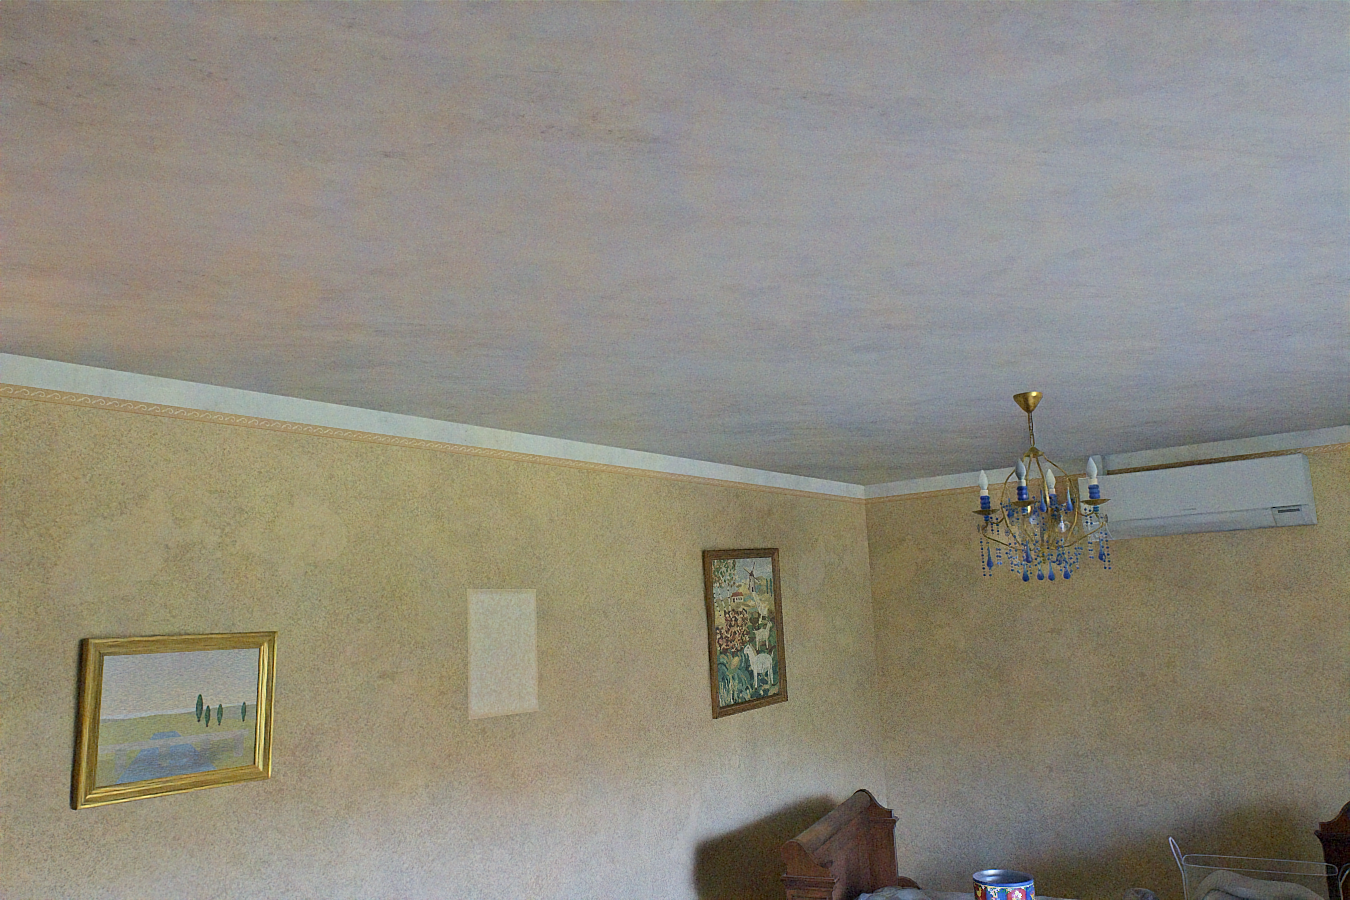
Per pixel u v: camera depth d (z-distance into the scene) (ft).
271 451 9.952
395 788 10.529
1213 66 4.622
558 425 12.197
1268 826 14.786
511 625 12.033
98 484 8.682
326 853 9.846
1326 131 5.324
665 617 14.240
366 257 6.497
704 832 14.280
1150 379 11.082
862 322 8.427
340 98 4.564
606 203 5.821
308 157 5.111
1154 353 9.925
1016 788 16.991
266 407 9.967
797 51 4.342
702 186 5.649
